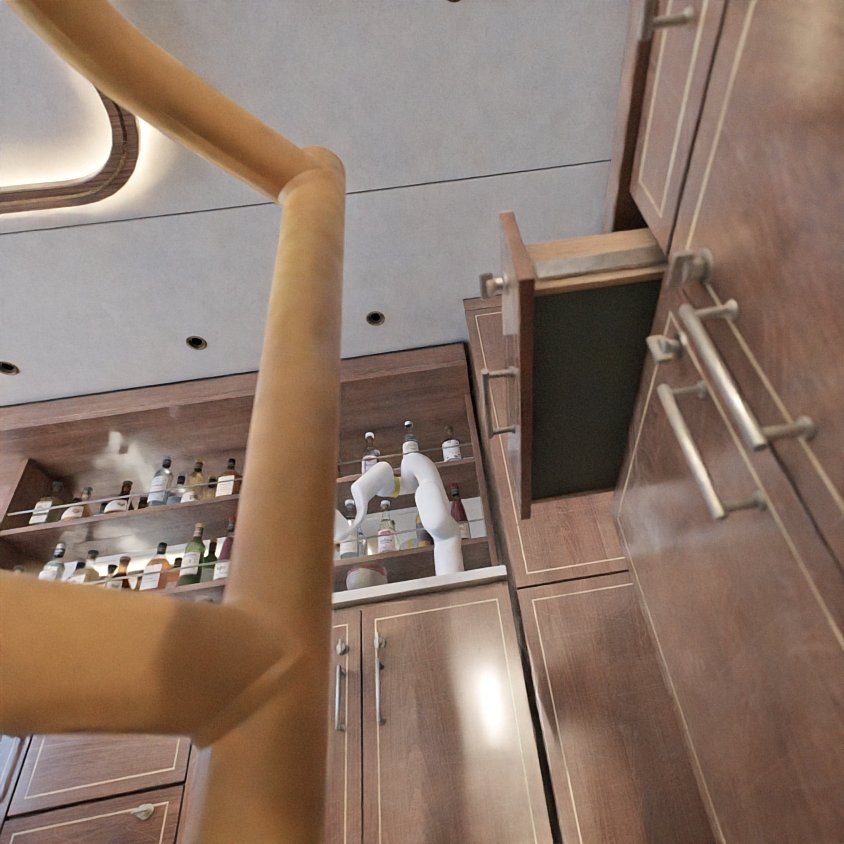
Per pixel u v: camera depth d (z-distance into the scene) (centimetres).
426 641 154.5
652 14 47.9
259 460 48.4
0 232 193.4
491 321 230.7
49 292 212.8
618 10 169.7
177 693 33.9
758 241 43.4
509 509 177.8
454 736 140.4
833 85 33.7
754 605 52.7
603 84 184.9
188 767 139.5
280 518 44.6
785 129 38.4
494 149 195.7
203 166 186.1
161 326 231.4
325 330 59.8
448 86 178.4
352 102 177.9
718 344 52.1
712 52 46.3
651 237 68.5
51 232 195.7
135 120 167.3
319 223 70.3
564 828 128.4
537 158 200.4
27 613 30.3
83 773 140.1
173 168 185.3
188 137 69.3
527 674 169.8
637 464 81.6
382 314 242.8
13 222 191.5
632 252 65.9
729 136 45.3
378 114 181.6
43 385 245.9
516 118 188.9
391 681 148.8
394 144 189.5
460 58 173.0
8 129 170.7
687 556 67.6
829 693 43.1
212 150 70.8
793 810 51.5
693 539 64.9
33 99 165.8
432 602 161.0
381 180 198.2
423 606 160.4
